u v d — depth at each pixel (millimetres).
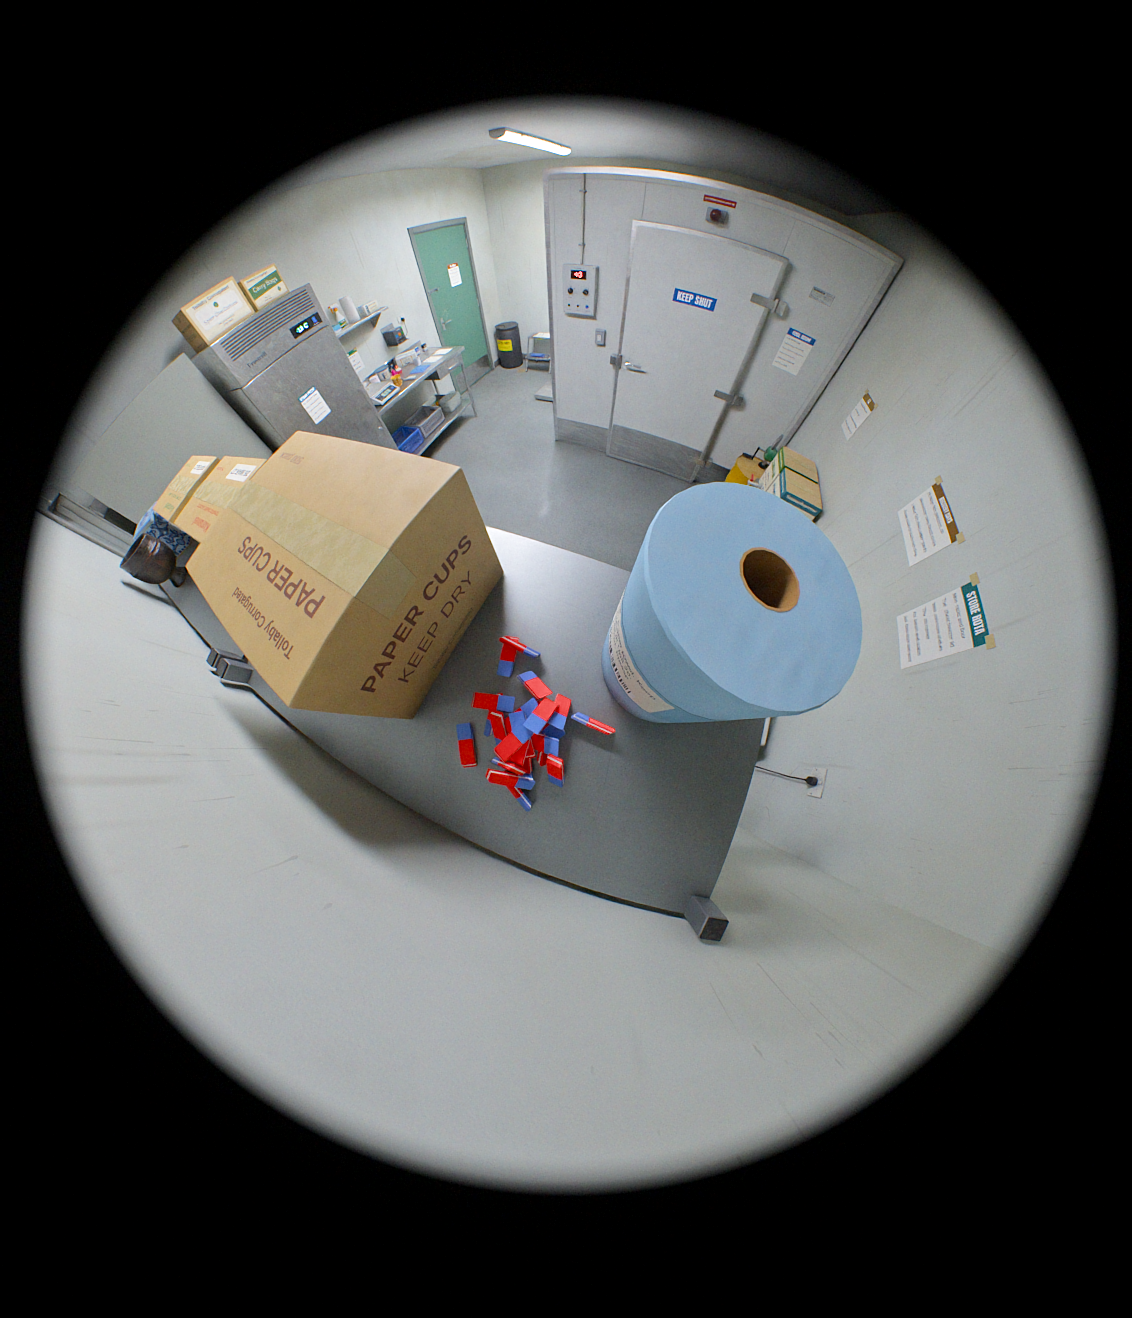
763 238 661
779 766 1075
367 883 177
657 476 2670
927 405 526
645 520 2488
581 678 376
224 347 549
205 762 167
